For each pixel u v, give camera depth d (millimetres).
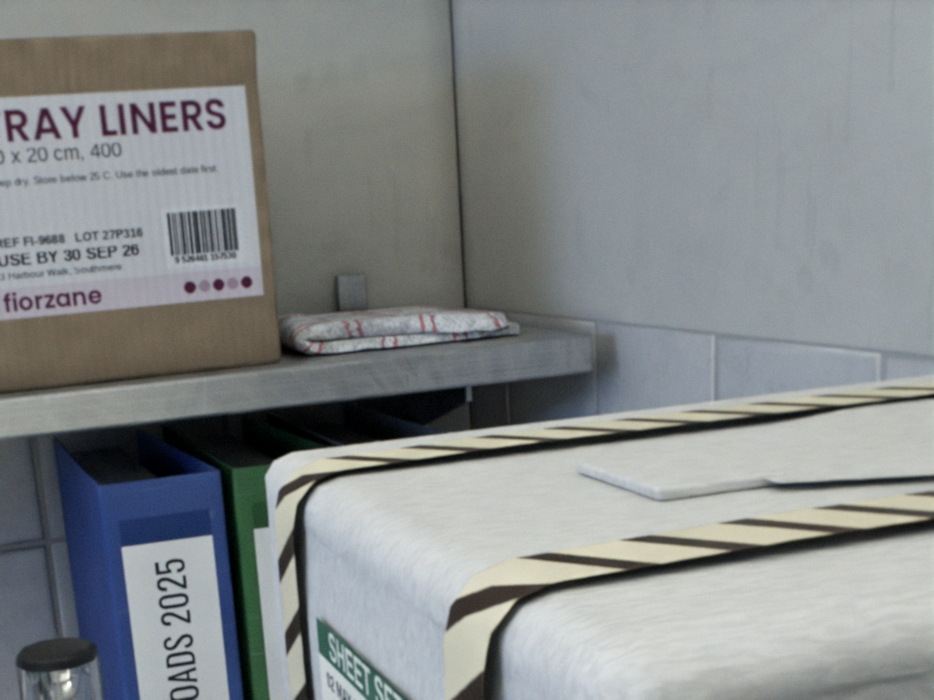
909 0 652
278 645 947
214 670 939
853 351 730
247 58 870
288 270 1155
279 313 1162
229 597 929
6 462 1129
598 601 232
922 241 668
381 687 300
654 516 287
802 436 350
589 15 931
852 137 704
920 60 651
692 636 214
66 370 882
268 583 934
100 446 1147
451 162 1171
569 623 224
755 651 213
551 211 1027
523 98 1041
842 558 246
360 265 1171
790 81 743
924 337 677
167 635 923
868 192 699
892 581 230
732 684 211
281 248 1149
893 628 219
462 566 265
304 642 370
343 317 1042
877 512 263
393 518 307
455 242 1189
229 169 883
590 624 221
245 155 884
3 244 852
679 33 834
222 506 912
